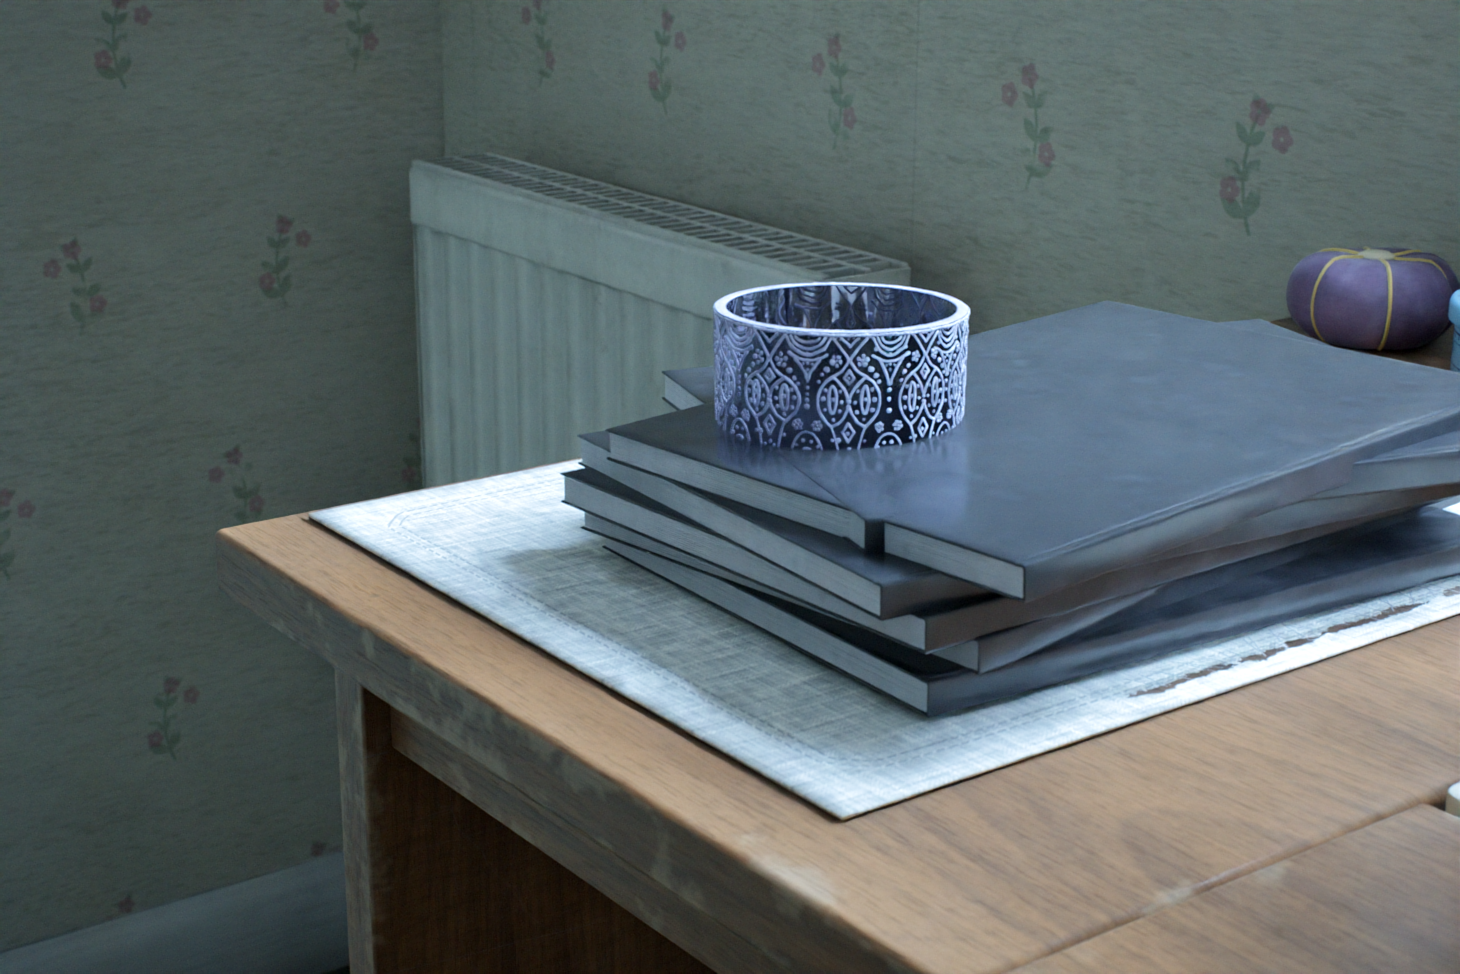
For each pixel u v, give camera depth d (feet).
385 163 5.914
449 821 2.570
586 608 2.181
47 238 5.415
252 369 5.826
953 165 4.410
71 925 5.898
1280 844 1.725
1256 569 2.170
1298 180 3.737
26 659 5.643
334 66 5.759
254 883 6.183
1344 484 2.108
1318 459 2.072
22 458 5.510
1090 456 2.096
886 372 2.118
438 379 5.567
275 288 5.809
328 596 2.222
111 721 5.826
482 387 5.394
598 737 1.903
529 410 5.231
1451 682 2.038
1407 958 1.561
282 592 2.292
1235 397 2.273
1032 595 1.834
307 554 2.338
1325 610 2.166
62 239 5.438
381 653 2.131
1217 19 3.815
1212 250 3.914
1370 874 1.680
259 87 5.649
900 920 1.605
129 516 5.718
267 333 5.827
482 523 2.425
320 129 5.778
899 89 4.499
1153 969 1.543
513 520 2.435
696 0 4.992
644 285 4.748
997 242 4.347
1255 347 2.459
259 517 5.942
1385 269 3.173
